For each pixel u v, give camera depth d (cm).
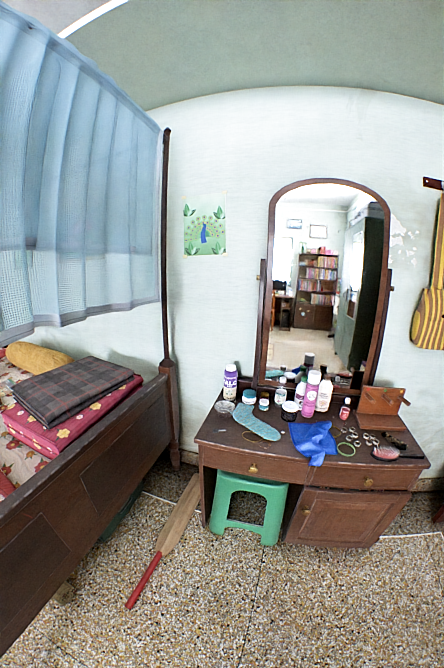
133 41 43.1
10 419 62.6
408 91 51.0
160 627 43.3
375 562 62.5
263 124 77.7
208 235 97.5
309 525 71.0
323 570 65.2
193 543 82.5
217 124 82.7
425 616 29.0
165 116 87.2
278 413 89.1
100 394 83.3
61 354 114.3
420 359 82.7
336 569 64.3
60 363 107.9
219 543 83.0
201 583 63.5
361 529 64.6
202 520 89.7
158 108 86.7
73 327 137.0
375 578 55.0
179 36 43.7
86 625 37.1
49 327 145.9
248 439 74.1
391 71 44.4
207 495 89.5
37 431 60.1
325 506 66.1
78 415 71.4
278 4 28.8
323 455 62.8
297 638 38.1
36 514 38.1
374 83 54.2
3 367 123.6
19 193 34.4
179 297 109.1
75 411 71.1
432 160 60.3
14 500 33.6
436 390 82.7
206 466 83.3
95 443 62.6
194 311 108.6
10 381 105.9
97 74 37.9
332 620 42.4
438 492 88.5
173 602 54.2
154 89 72.4
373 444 66.4
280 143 78.4
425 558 54.8
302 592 57.0
